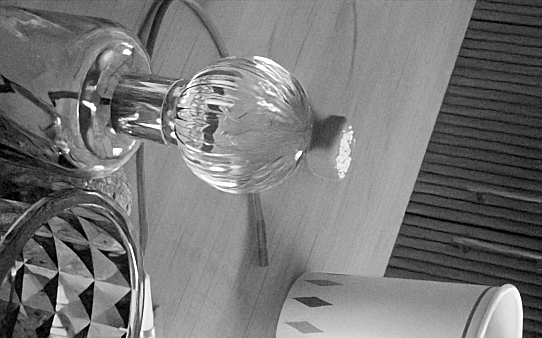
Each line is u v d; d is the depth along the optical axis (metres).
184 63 0.540
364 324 0.648
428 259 2.143
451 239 2.099
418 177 2.221
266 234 0.627
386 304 0.650
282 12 0.616
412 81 0.795
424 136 0.833
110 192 0.424
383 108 0.758
